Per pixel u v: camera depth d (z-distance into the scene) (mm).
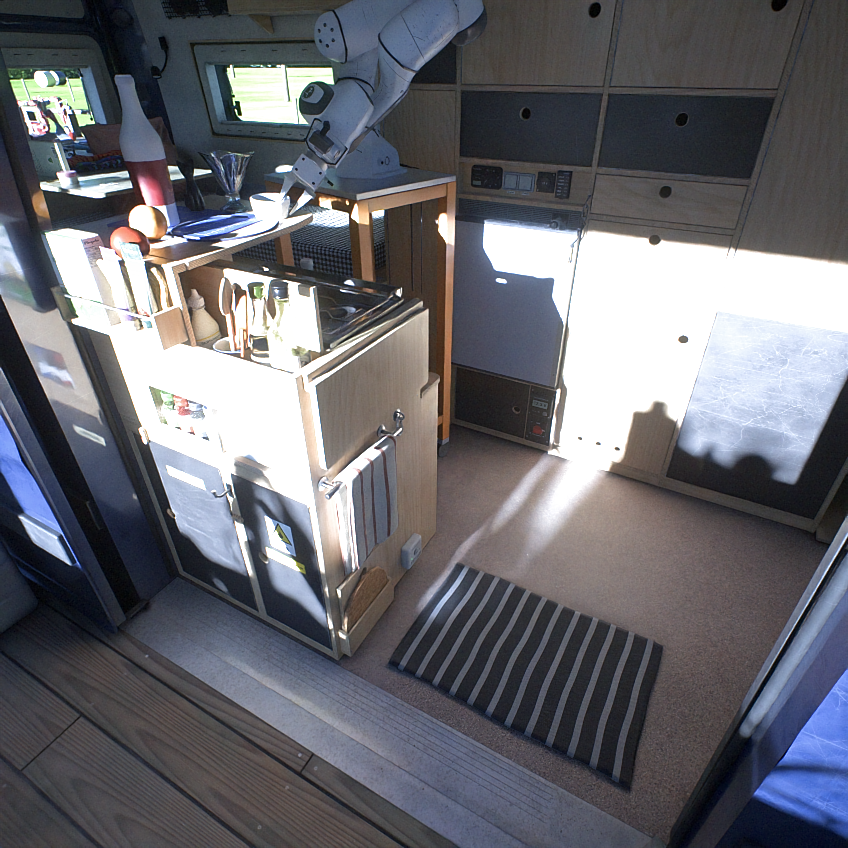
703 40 1356
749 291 1576
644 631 1518
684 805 1162
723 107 1401
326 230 2400
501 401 2194
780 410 1694
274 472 1162
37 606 1590
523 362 2021
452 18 1180
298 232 2368
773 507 1858
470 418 2316
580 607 1585
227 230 1186
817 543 1795
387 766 1226
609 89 1501
